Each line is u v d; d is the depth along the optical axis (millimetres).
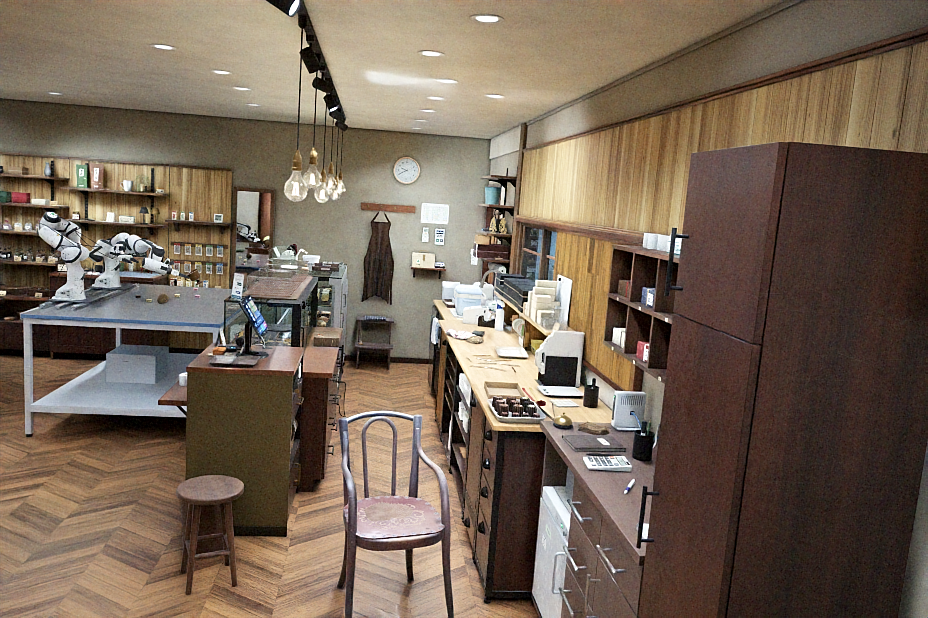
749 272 1469
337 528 3951
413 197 7744
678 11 2414
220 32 3275
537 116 5509
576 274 4206
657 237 2840
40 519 3812
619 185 3616
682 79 2964
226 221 7536
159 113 7320
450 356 5282
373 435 5519
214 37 3397
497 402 3388
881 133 1758
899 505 1535
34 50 4133
